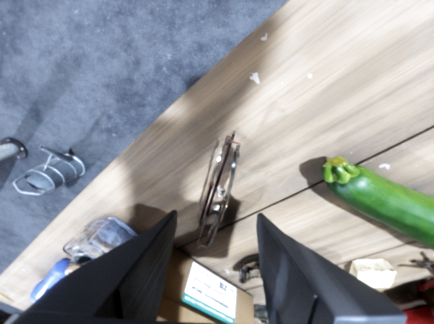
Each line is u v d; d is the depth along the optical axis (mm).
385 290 260
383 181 139
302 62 126
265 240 104
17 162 1230
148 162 185
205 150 171
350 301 54
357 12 107
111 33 765
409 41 111
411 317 271
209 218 218
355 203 144
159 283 94
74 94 930
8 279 414
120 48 794
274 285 88
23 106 997
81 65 849
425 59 115
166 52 785
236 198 197
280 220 207
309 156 162
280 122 150
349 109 138
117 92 902
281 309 78
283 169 172
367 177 134
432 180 160
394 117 137
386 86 127
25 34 797
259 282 282
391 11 104
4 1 729
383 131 143
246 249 241
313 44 119
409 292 258
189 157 177
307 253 79
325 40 117
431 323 250
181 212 218
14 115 1034
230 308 253
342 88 131
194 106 151
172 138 168
